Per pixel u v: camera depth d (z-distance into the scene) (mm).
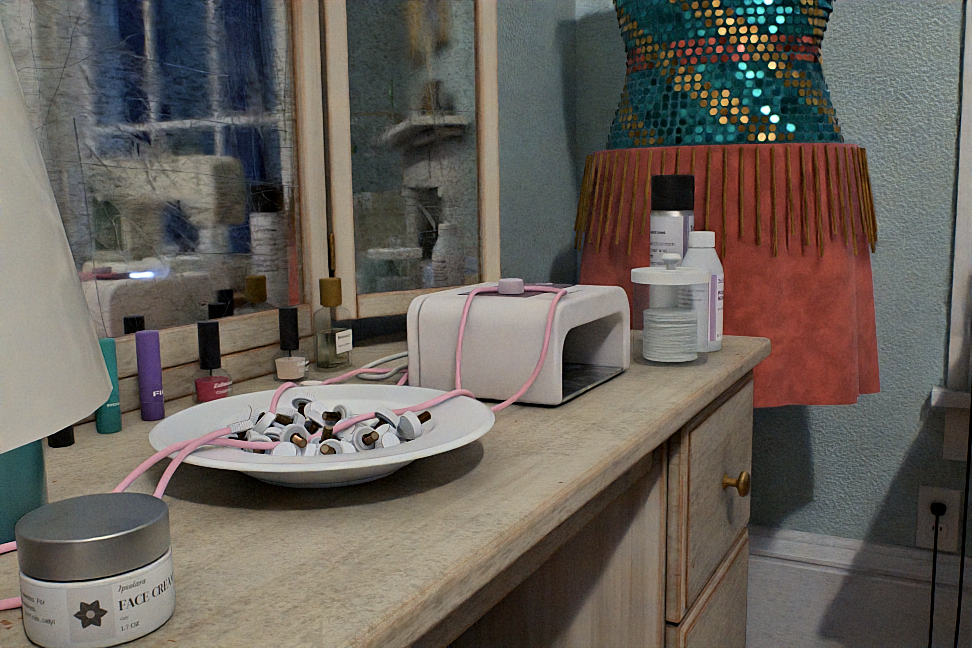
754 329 1289
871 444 1664
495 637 992
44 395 265
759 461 1764
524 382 792
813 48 1314
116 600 375
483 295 841
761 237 1281
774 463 1751
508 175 1590
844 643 1712
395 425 622
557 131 1764
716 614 1023
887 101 1575
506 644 986
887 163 1588
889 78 1568
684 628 913
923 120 1553
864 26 1575
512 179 1604
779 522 1761
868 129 1595
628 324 933
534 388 788
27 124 298
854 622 1699
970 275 1534
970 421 1448
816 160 1266
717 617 1028
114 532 375
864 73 1585
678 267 1012
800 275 1292
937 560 1627
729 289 1295
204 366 822
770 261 1284
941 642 1631
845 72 1599
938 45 1526
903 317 1610
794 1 1277
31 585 373
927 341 1597
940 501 1616
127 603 378
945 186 1551
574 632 945
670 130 1338
